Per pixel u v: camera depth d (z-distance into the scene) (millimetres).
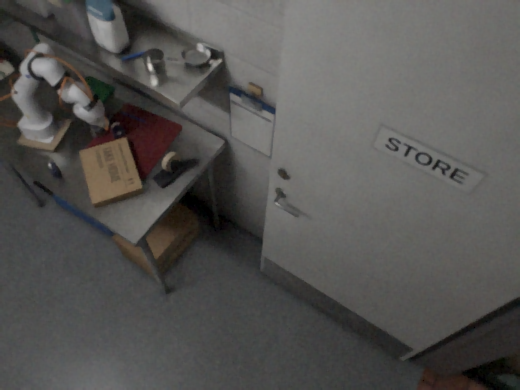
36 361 2274
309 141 1365
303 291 2399
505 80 860
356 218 1542
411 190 1264
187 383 2243
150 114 2067
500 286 1358
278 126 1400
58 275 2531
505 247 1215
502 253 1240
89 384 2224
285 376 2277
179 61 1505
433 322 1793
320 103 1210
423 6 844
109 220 1757
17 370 2248
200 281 2538
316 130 1306
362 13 932
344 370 2303
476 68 876
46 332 2355
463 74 902
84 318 2403
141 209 1790
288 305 2479
